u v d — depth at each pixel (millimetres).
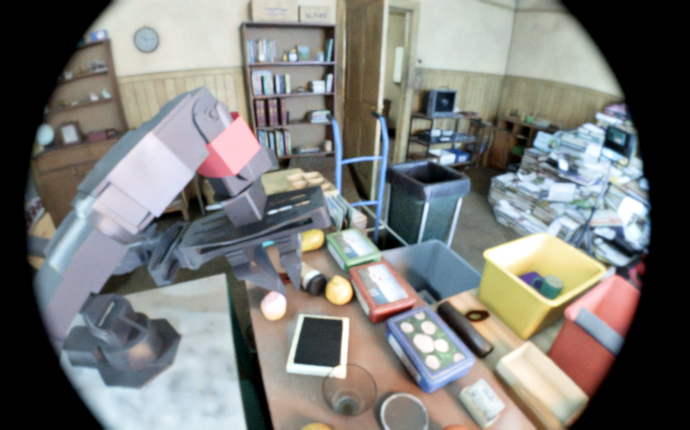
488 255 962
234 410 509
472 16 3308
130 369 542
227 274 1976
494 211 2857
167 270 421
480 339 832
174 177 179
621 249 1933
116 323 520
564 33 2922
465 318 911
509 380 718
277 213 256
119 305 558
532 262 1145
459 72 3630
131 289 1800
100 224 145
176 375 565
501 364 742
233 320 940
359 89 2804
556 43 3081
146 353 561
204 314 723
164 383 545
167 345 621
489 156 4127
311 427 445
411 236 1682
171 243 486
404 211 1694
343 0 2695
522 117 3523
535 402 615
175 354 610
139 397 510
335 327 641
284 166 3332
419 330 603
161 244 451
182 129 178
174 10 2210
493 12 3381
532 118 3558
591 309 844
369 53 2494
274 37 2631
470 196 3204
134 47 2224
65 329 133
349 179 2444
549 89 3359
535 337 883
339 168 1430
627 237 1935
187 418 486
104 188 151
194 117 180
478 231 2522
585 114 2990
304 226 255
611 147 1626
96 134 2148
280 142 2926
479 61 3682
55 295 126
